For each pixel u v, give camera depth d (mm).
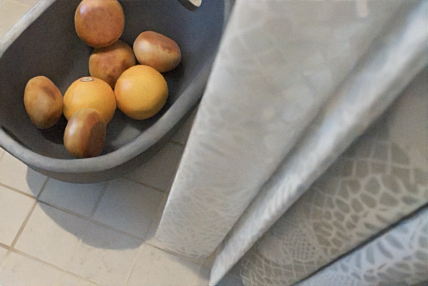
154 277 695
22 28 659
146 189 752
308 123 361
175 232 601
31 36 678
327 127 296
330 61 266
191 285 688
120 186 756
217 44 637
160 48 692
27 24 662
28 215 743
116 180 760
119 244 718
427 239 395
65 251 717
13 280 703
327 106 317
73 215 740
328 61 266
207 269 697
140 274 698
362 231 377
